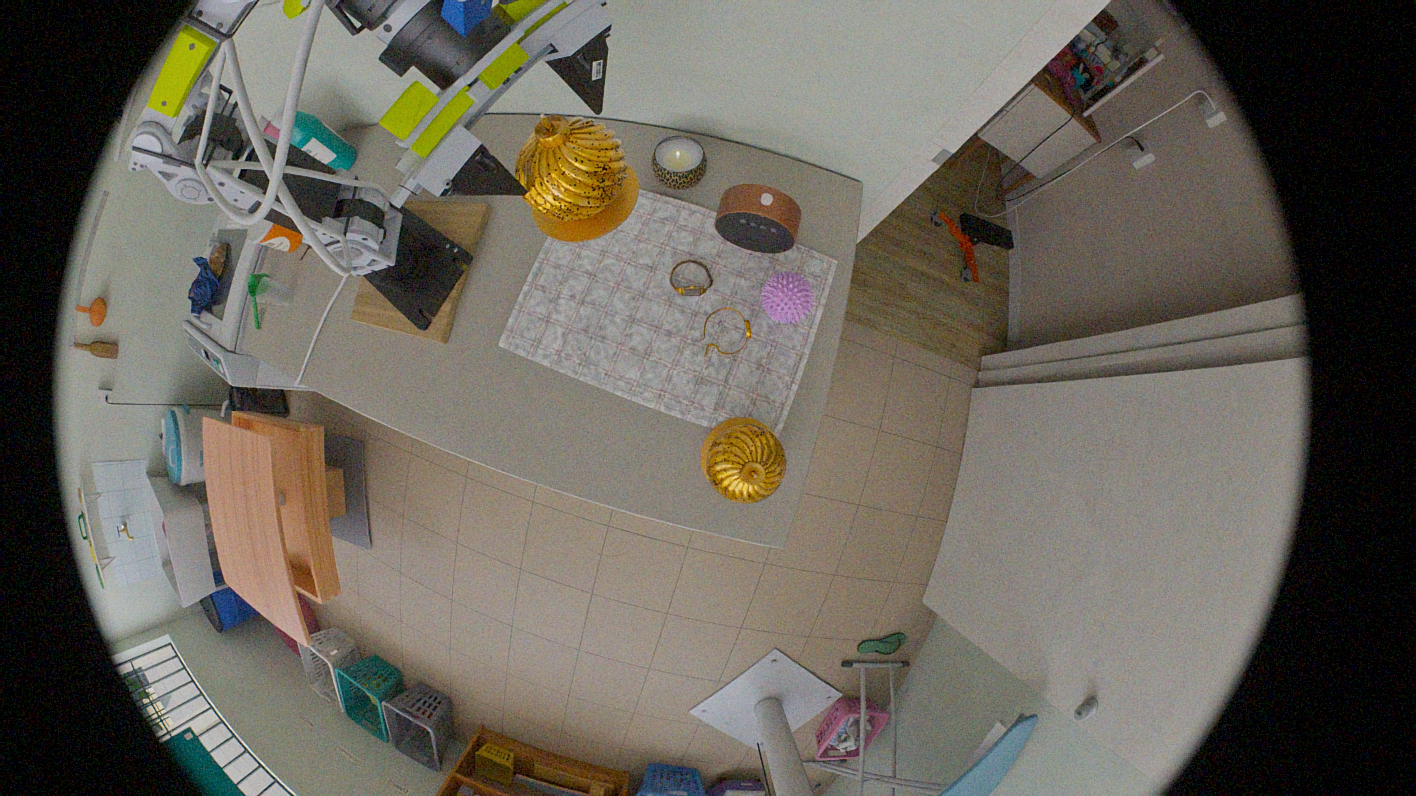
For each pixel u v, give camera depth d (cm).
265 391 119.6
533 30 15.1
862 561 133.2
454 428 47.0
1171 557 29.2
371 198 30.4
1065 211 96.8
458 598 131.8
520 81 41.3
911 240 138.1
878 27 22.1
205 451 62.7
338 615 130.1
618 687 130.7
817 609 132.4
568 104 46.6
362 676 117.2
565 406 47.2
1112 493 56.4
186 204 53.1
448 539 132.8
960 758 71.8
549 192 24.2
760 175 48.5
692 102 42.6
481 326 47.5
